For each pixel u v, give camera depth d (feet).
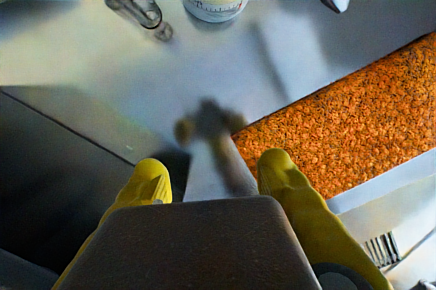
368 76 0.708
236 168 0.785
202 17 0.647
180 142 0.761
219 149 0.769
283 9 0.683
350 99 0.716
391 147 0.745
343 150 0.746
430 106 0.720
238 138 0.734
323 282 0.205
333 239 0.265
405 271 4.358
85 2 0.666
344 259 0.238
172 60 0.706
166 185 0.477
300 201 0.342
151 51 0.699
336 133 0.735
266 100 0.739
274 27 0.693
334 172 0.758
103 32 0.684
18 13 0.667
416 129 0.735
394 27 0.702
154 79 0.716
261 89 0.731
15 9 0.665
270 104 0.742
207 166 0.781
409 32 0.706
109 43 0.691
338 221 0.294
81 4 0.667
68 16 0.672
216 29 0.690
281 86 0.731
